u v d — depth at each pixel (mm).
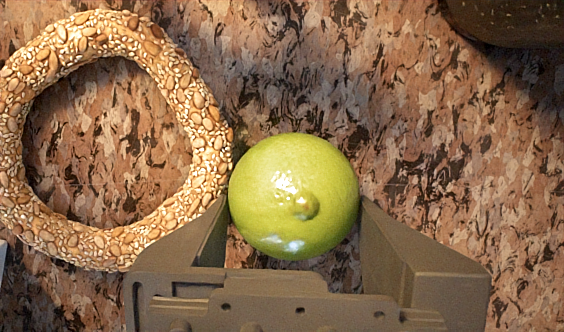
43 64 241
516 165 259
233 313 155
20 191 260
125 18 237
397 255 173
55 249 263
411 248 176
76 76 259
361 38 248
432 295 160
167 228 257
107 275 284
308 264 277
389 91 253
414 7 244
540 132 255
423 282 160
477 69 249
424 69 250
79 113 263
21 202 258
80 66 258
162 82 243
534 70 248
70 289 287
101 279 284
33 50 242
